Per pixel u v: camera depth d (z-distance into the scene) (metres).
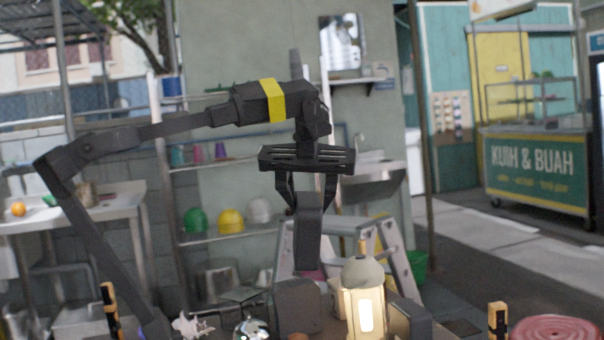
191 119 0.637
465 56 6.230
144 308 0.634
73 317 2.445
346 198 3.031
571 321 1.499
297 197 0.821
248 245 3.165
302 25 3.103
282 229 2.015
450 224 4.699
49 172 0.572
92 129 2.844
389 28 3.255
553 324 1.498
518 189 4.640
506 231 4.221
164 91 2.686
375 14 3.220
